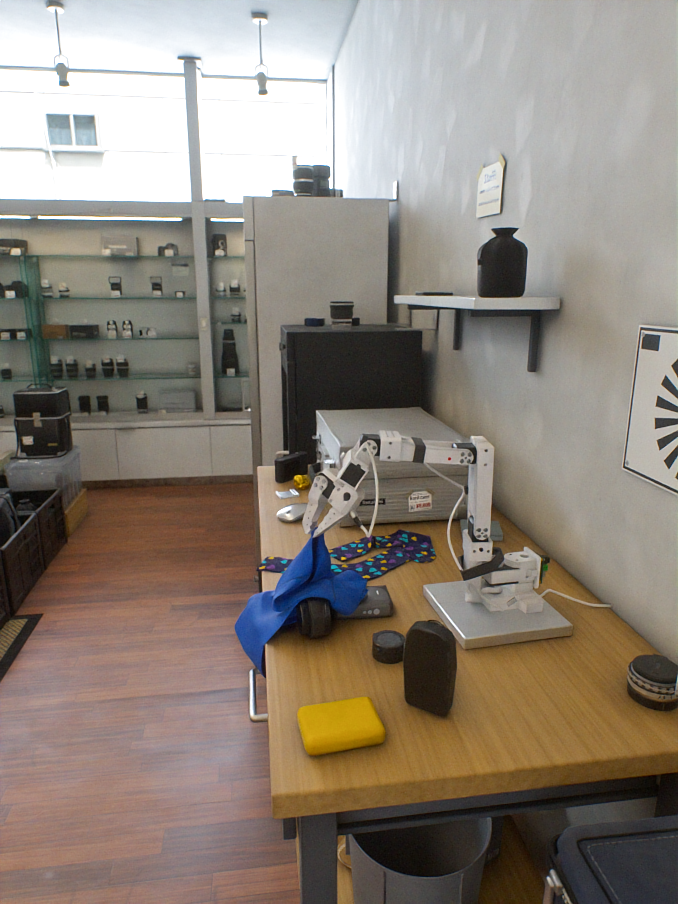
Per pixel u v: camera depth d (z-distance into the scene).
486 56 1.387
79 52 3.459
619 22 0.895
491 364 1.426
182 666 2.181
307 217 2.167
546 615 0.912
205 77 3.829
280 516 1.338
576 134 1.023
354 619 0.936
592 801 0.762
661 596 0.850
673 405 0.802
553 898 0.569
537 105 1.155
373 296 2.270
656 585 0.860
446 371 1.759
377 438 0.866
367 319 2.288
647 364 0.852
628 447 0.902
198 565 2.986
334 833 0.668
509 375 1.328
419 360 1.814
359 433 1.375
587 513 1.034
